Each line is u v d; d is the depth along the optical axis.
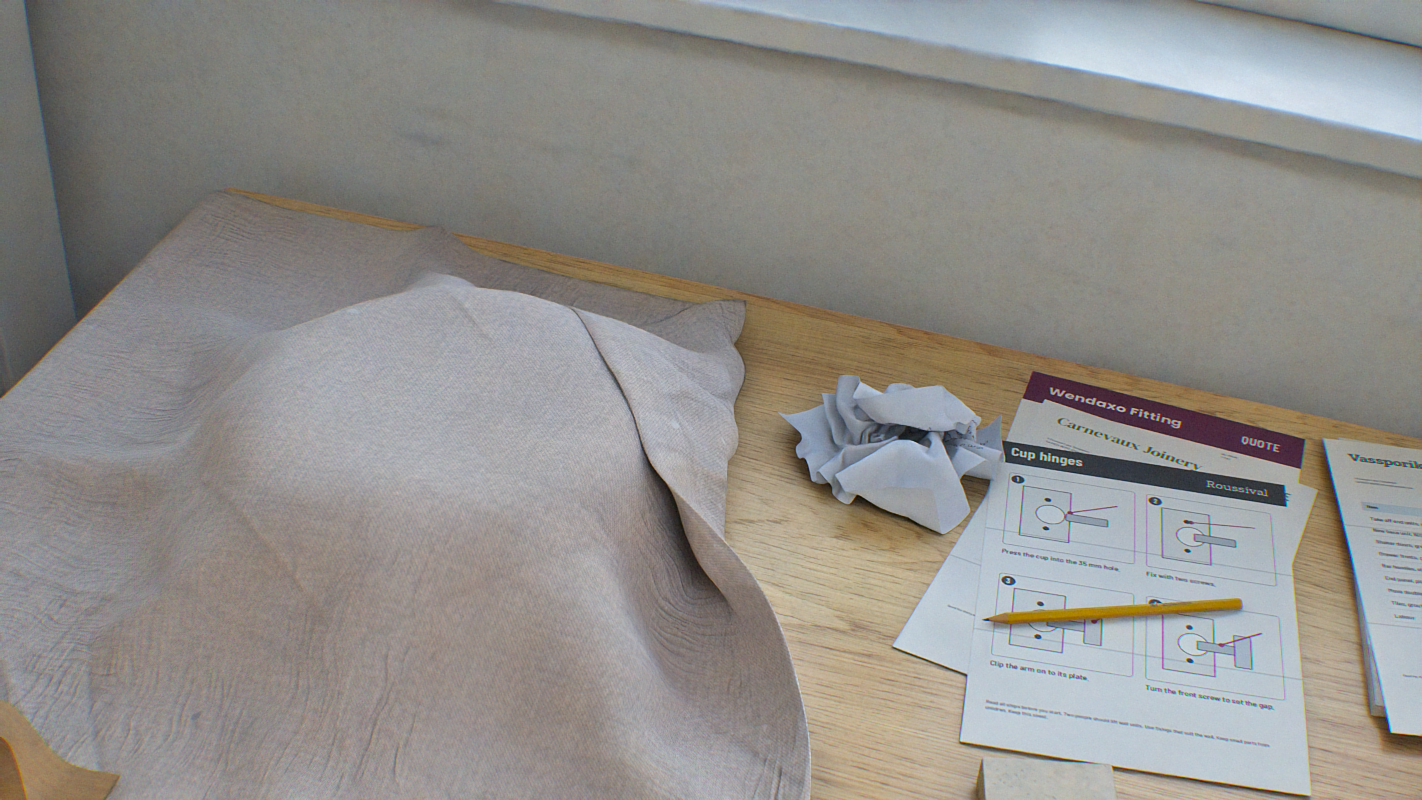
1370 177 1.241
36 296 1.569
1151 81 1.223
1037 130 1.302
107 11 1.492
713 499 1.129
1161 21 1.310
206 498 1.055
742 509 1.186
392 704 0.986
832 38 1.272
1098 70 1.232
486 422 1.080
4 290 1.517
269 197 1.483
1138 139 1.281
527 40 1.388
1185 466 1.245
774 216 1.413
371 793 0.965
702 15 1.292
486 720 0.993
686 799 0.959
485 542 1.007
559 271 1.410
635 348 1.152
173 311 1.316
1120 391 1.317
